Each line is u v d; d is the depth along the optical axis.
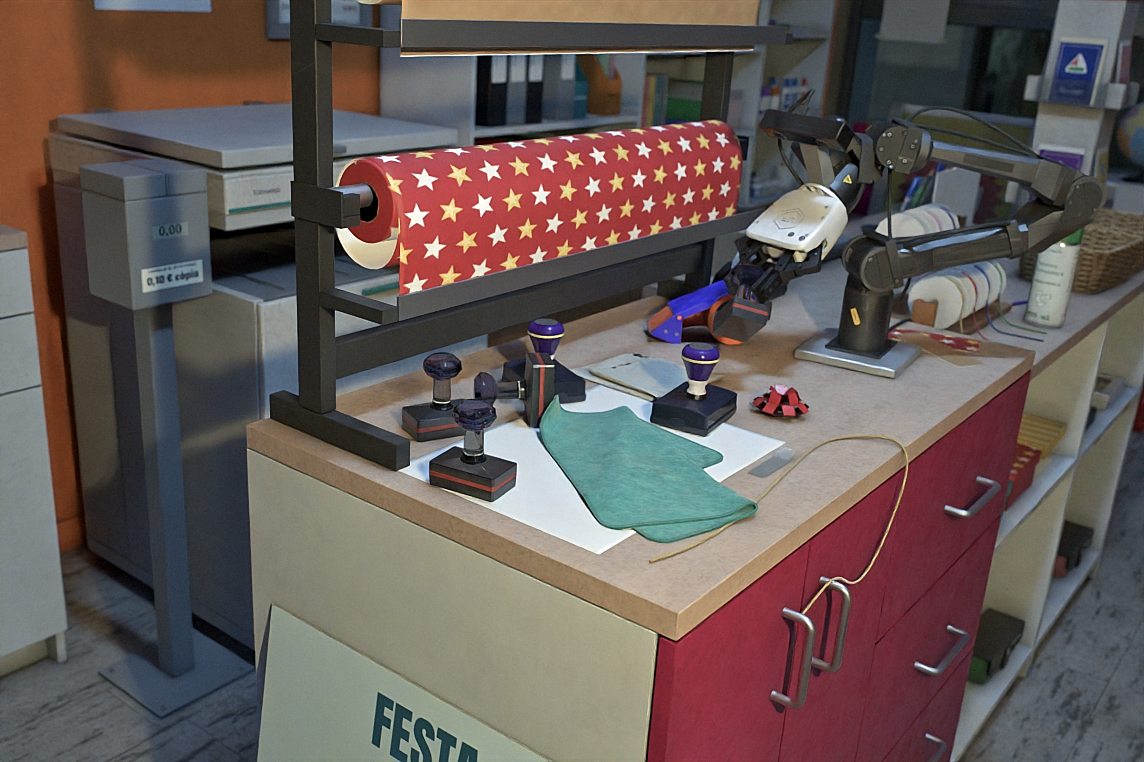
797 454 1.222
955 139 4.370
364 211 1.129
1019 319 2.005
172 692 2.192
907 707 1.567
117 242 1.884
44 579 2.176
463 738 1.092
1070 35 2.831
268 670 1.269
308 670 1.226
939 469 1.395
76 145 2.249
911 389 1.451
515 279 1.224
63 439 2.629
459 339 1.328
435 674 1.107
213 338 2.108
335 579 1.173
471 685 1.076
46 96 2.395
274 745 1.275
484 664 1.057
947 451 1.403
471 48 1.125
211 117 2.381
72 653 2.308
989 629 2.337
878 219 2.850
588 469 1.142
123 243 1.873
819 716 1.256
